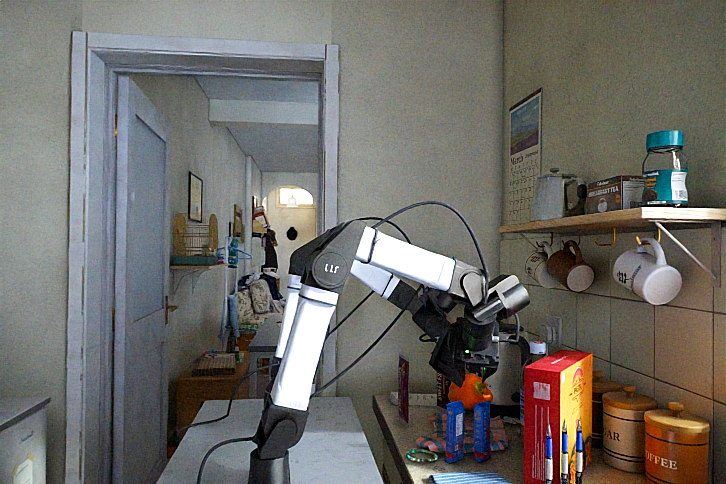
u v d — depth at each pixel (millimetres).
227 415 1198
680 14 1005
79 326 1750
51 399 1752
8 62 1749
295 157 7525
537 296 1603
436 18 1904
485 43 1923
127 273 2030
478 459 1009
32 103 1755
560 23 1488
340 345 1855
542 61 1601
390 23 1886
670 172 896
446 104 1905
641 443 960
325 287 819
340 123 1863
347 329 1858
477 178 1914
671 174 896
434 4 1904
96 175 1838
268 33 1840
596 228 1196
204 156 4479
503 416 1266
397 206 1882
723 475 882
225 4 1826
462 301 927
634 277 950
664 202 898
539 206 1284
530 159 1669
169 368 3411
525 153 1708
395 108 1885
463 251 1906
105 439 1919
